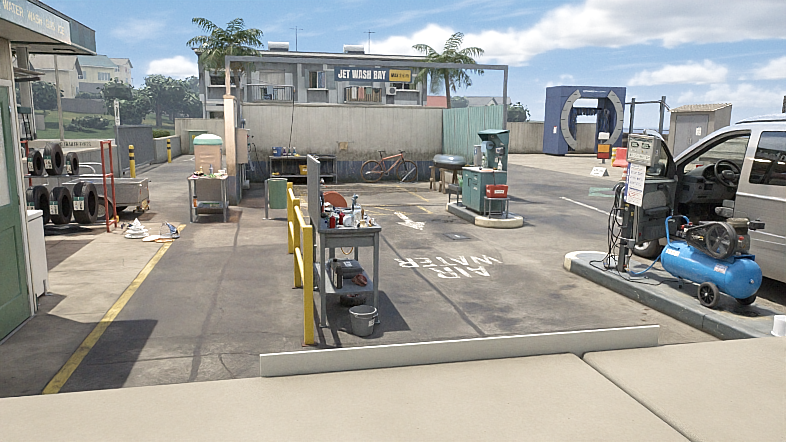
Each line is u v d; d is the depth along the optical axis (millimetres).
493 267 6949
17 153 4819
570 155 33067
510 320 5073
